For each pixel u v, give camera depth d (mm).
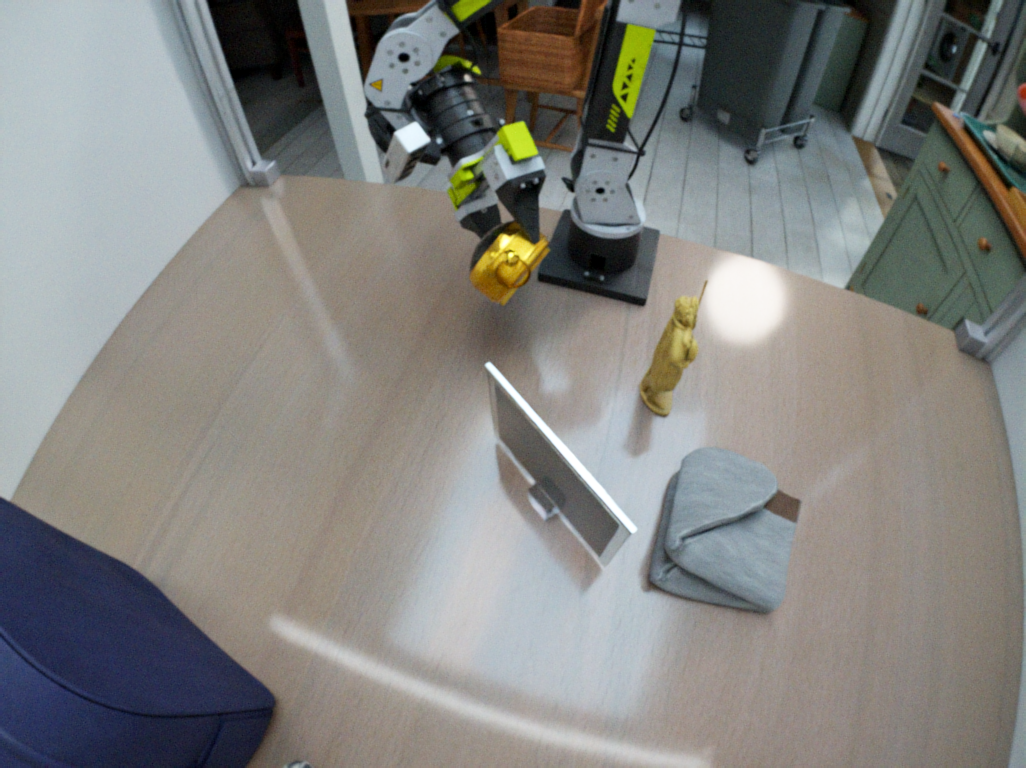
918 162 1052
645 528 455
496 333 589
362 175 1447
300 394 552
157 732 194
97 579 283
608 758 339
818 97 2547
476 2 346
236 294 650
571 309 605
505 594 427
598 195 529
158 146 603
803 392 528
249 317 623
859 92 2255
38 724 129
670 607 411
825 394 525
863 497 451
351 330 601
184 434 526
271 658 391
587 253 599
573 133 2227
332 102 1233
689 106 2222
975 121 822
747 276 633
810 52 1666
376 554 450
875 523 433
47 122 400
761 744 329
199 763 240
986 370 532
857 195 2002
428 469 498
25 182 403
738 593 380
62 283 512
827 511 447
